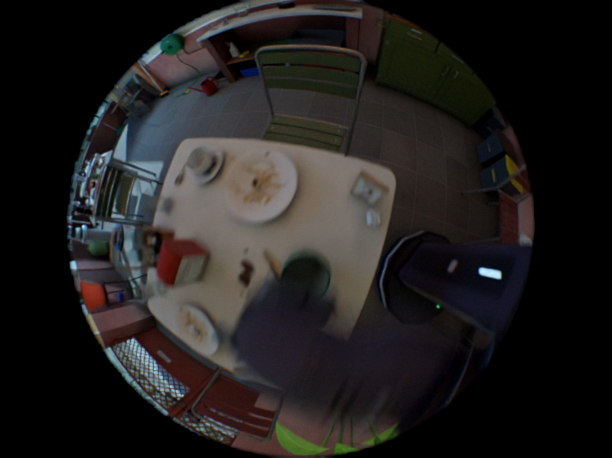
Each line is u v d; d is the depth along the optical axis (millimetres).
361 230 388
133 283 1440
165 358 915
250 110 1323
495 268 218
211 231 445
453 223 986
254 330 60
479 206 936
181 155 497
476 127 912
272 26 807
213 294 430
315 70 464
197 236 452
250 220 406
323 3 434
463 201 977
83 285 431
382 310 1029
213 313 426
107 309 783
